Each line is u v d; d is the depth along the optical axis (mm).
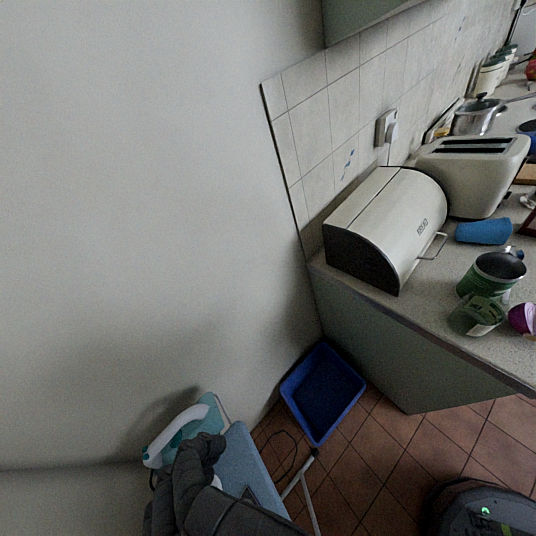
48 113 196
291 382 1044
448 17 609
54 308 271
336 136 500
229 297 507
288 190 474
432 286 447
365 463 838
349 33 331
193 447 99
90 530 350
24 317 252
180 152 297
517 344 314
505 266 340
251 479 376
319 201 571
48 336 280
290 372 1094
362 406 987
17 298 239
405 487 739
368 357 804
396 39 490
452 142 525
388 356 635
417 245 456
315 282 731
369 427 919
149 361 425
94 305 306
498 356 316
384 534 676
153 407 495
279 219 505
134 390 431
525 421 712
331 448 922
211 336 526
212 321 503
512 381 296
